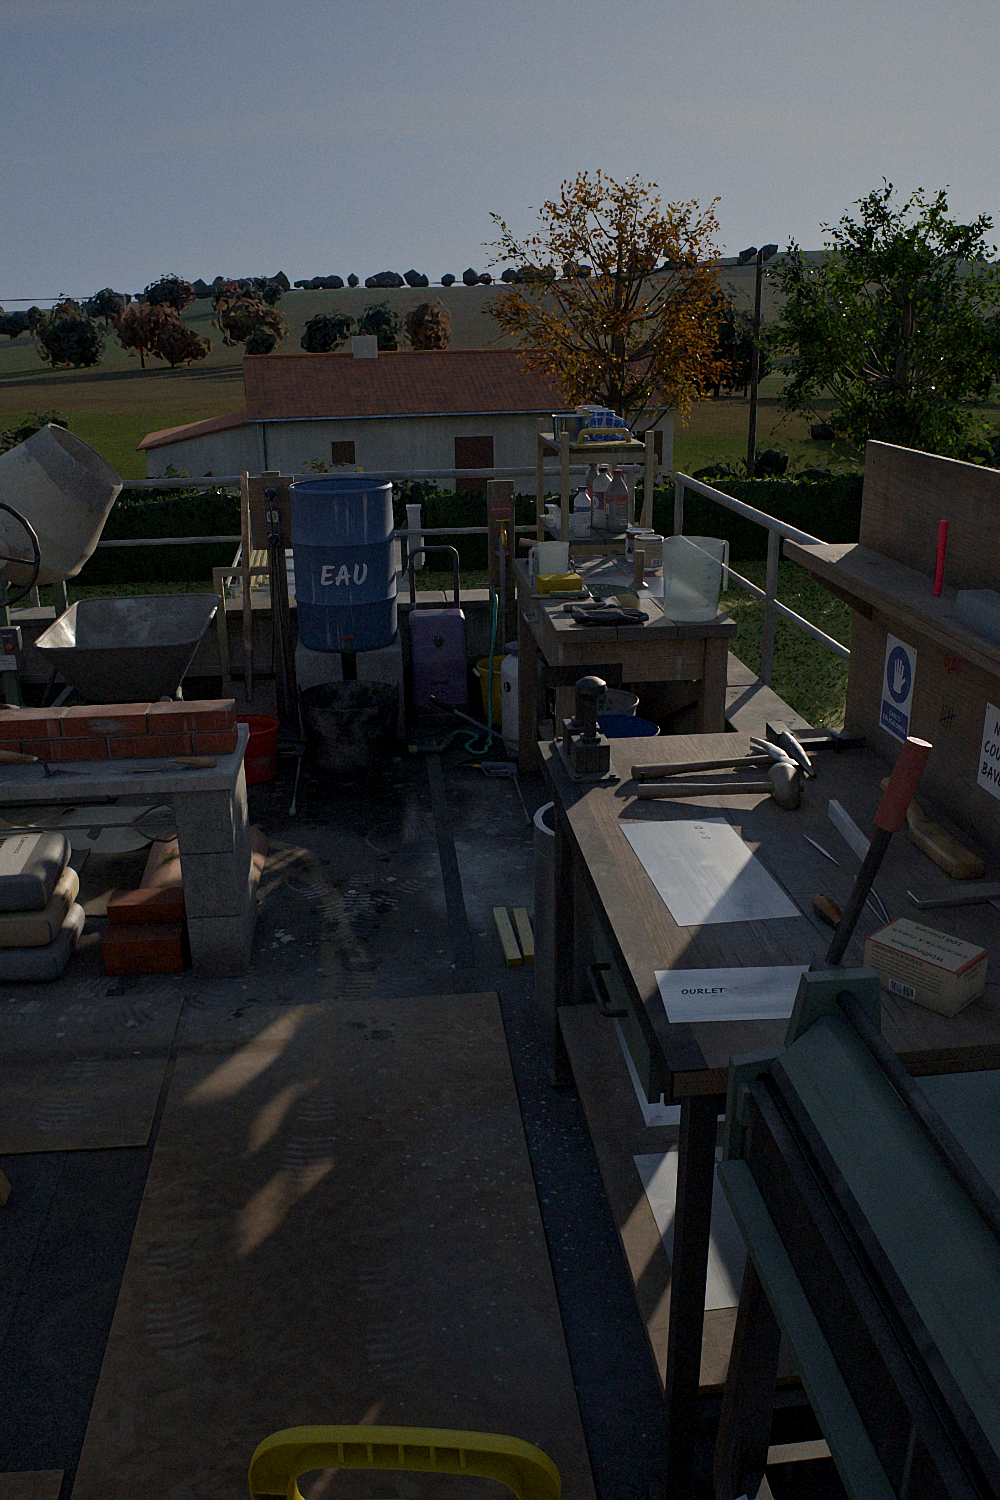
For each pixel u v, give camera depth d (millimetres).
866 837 2147
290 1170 2577
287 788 4733
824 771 2461
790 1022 1388
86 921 3696
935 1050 1522
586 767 2449
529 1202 2475
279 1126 2721
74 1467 1890
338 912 3738
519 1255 2331
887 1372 992
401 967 3415
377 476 5600
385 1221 2426
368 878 3964
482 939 3563
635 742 2645
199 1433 1944
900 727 2414
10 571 4519
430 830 4326
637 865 2053
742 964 1733
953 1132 1285
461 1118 2745
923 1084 1369
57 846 3456
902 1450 963
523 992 3278
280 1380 2049
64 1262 2329
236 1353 2105
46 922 3283
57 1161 2617
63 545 4501
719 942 1795
